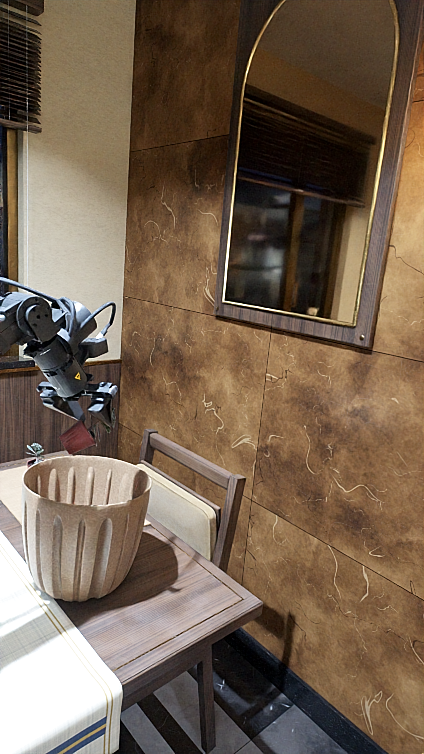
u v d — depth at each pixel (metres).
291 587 1.613
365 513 1.376
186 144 1.803
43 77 1.796
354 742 1.460
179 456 1.413
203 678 1.346
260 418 1.648
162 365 2.044
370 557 1.377
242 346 1.681
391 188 1.210
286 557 1.617
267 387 1.611
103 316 2.184
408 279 1.221
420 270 1.197
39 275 1.955
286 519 1.602
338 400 1.409
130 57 1.991
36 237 1.913
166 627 0.906
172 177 1.881
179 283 1.909
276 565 1.655
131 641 0.867
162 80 1.873
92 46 1.883
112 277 2.169
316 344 1.448
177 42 1.788
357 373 1.354
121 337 2.268
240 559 1.789
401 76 1.166
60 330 0.787
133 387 2.230
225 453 1.798
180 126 1.819
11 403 1.988
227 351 1.739
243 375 1.690
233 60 1.591
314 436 1.485
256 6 1.473
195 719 1.550
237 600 0.994
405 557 1.297
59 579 0.906
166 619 0.926
